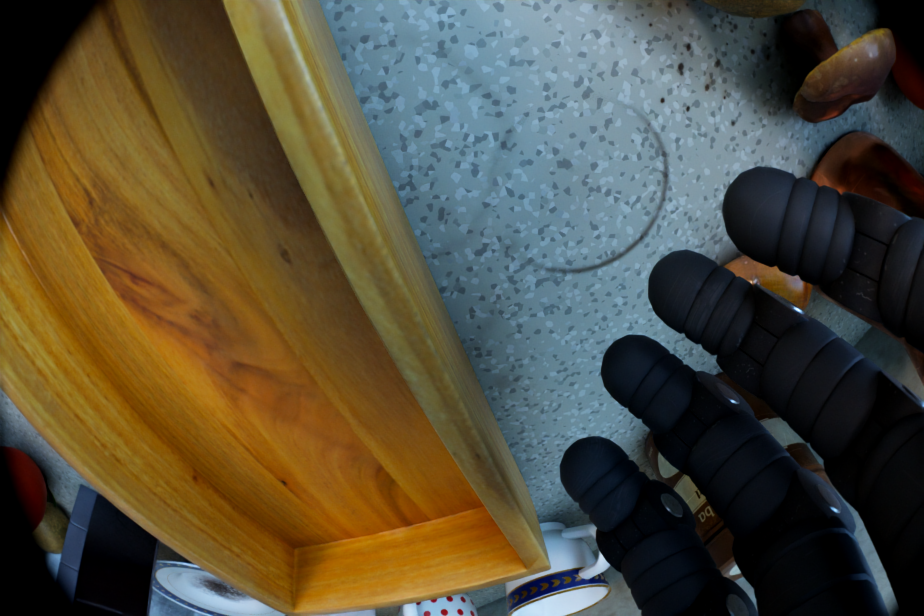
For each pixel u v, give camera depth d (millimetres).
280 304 133
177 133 94
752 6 78
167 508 142
